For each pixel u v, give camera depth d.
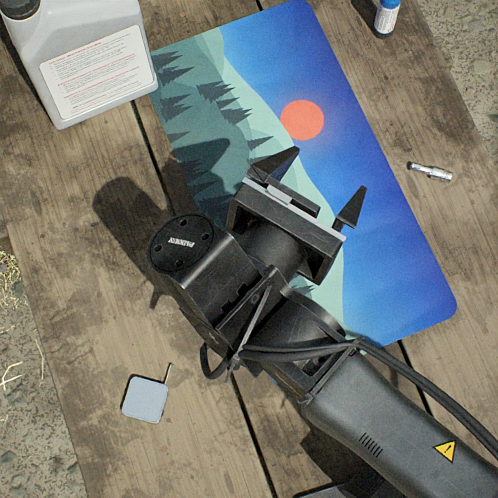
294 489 1.078
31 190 1.183
